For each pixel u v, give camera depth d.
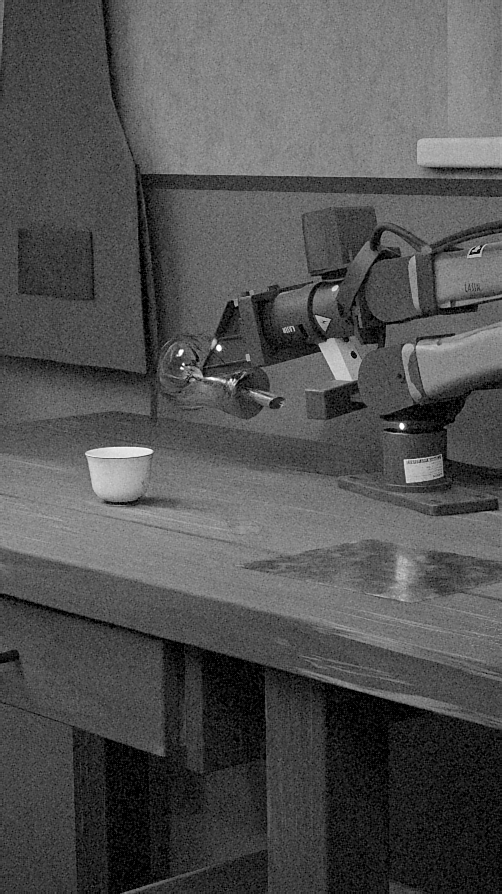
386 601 1.663
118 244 2.654
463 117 2.293
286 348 2.193
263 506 2.071
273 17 2.466
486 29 2.302
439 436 2.075
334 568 1.780
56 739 2.959
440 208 2.300
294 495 2.130
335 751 1.660
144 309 2.705
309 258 2.134
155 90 2.642
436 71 2.283
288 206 2.482
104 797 2.706
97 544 1.903
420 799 2.425
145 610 1.755
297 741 1.675
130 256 2.631
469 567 1.775
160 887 2.265
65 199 2.721
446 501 2.022
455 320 2.302
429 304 2.020
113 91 2.705
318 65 2.418
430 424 2.084
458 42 2.277
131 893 2.240
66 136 2.710
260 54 2.490
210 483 2.207
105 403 2.789
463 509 2.020
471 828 2.368
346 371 2.146
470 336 1.999
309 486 2.180
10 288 2.832
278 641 1.634
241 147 2.533
